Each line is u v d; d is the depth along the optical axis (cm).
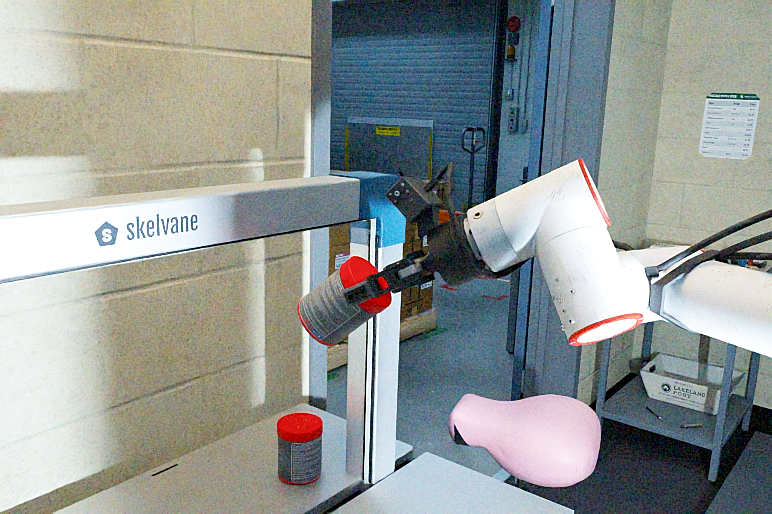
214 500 109.8
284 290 148.3
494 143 732.6
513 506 110.8
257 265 141.1
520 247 76.1
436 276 585.2
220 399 139.0
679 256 71.1
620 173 295.1
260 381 147.0
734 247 69.7
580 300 70.0
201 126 125.1
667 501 259.8
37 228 65.4
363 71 825.7
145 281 121.1
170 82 118.8
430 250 79.1
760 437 295.7
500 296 530.2
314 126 146.0
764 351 64.4
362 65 825.4
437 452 290.8
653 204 330.7
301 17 139.8
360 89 831.5
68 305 110.7
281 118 139.9
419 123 766.2
